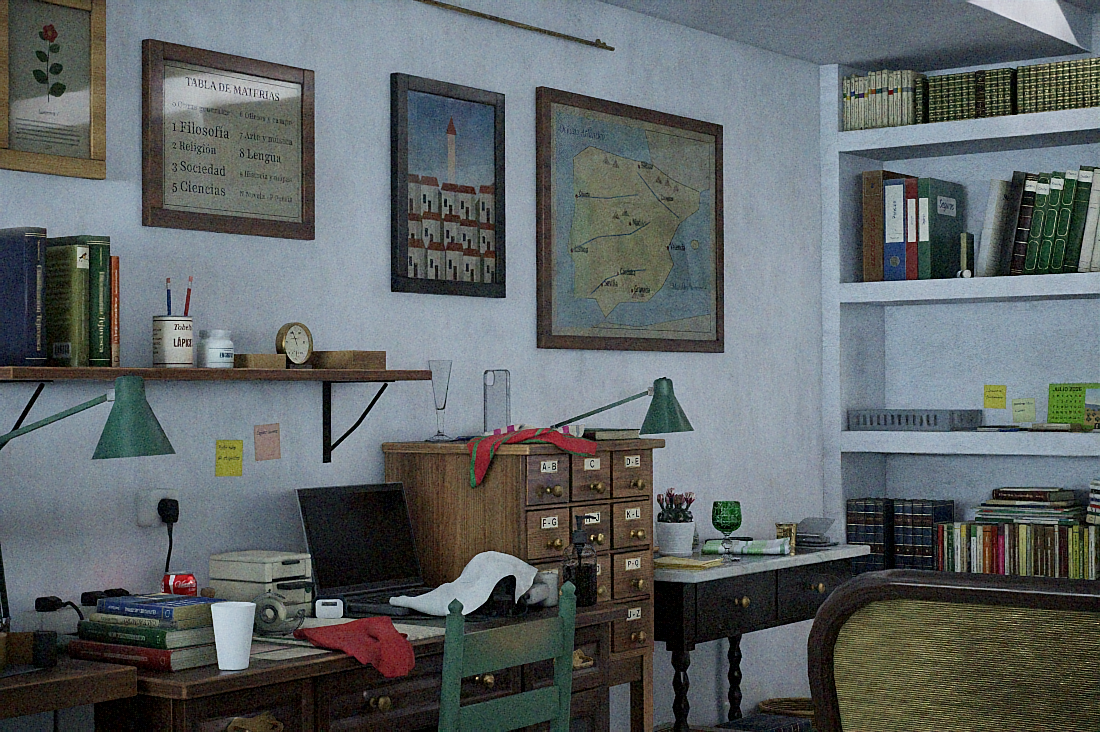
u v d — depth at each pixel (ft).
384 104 13.790
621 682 13.948
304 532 12.203
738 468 17.883
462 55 14.545
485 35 14.785
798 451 18.853
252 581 11.592
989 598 5.067
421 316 14.099
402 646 10.342
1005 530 18.164
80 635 9.881
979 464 19.351
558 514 13.250
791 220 18.802
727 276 17.766
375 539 12.717
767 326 18.376
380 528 12.789
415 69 14.083
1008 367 19.172
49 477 11.260
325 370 12.189
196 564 12.215
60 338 10.726
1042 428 17.968
